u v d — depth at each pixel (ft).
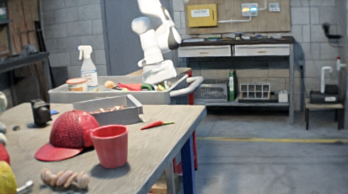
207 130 11.710
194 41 11.868
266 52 11.208
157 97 5.453
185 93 5.469
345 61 10.344
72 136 3.469
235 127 11.780
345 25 10.013
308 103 10.968
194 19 12.741
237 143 10.377
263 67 12.943
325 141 9.830
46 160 3.299
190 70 8.173
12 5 13.034
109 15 14.292
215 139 10.845
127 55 14.506
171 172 5.735
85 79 6.272
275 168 8.518
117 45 14.527
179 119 4.401
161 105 5.116
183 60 13.807
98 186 2.775
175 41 6.016
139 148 3.545
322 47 12.087
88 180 2.724
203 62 13.586
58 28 15.129
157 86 6.128
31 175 3.009
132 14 13.987
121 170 3.057
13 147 3.744
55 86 15.238
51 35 15.331
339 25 11.187
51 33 15.305
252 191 7.532
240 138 10.751
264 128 11.441
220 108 13.851
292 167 8.461
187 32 13.269
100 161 3.131
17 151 3.617
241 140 10.582
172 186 5.798
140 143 3.681
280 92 11.841
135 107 4.312
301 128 11.110
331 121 11.470
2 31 12.619
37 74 14.170
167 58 14.027
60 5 14.812
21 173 3.053
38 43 14.654
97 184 2.811
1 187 2.280
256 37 12.015
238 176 8.307
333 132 10.455
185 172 4.954
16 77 13.277
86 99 5.826
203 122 12.567
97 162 3.255
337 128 10.755
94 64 15.028
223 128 11.779
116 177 2.925
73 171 3.077
